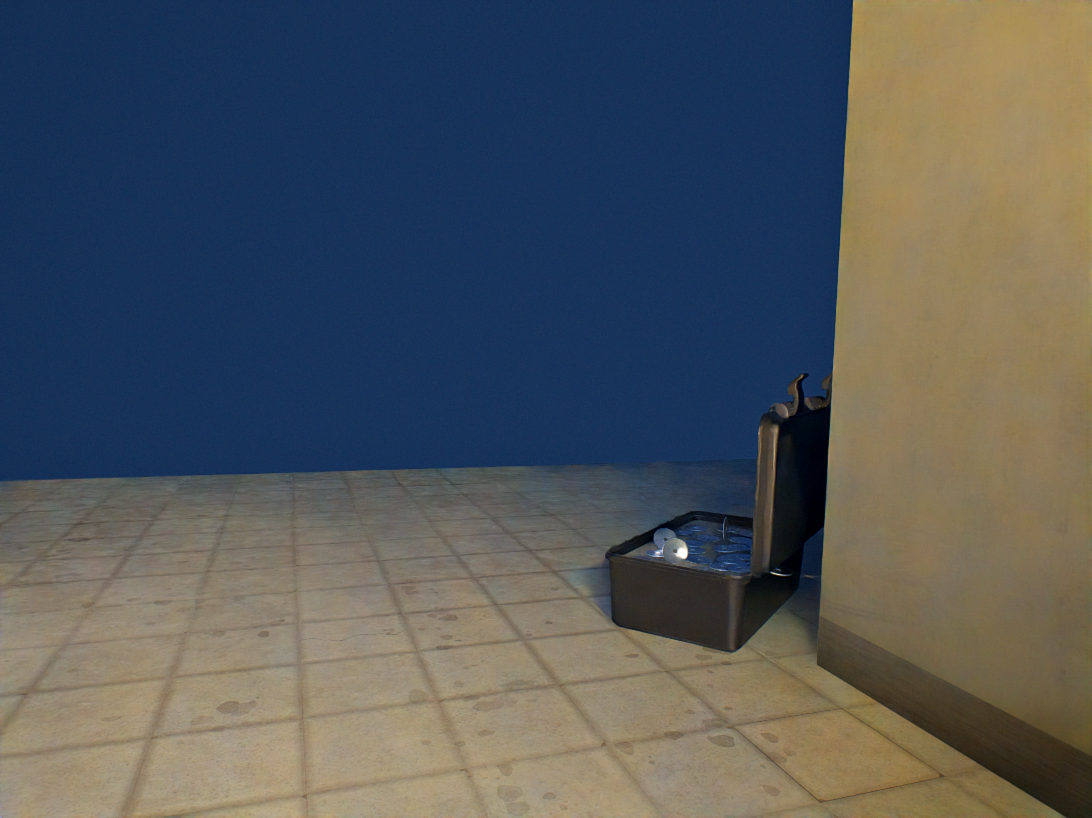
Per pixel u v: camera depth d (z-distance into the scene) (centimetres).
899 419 117.6
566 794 94.9
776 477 133.4
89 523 224.9
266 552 199.0
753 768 101.8
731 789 96.8
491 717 114.0
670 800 94.1
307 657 133.9
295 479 303.8
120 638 140.2
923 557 113.3
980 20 103.6
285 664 130.8
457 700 119.1
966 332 106.0
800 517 151.3
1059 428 93.3
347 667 130.2
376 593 168.8
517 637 145.4
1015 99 98.7
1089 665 89.9
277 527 225.7
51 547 198.7
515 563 194.6
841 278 129.7
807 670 133.6
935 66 110.8
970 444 105.4
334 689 121.8
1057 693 93.7
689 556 156.8
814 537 229.7
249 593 166.7
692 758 103.9
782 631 151.9
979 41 103.8
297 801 92.1
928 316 112.2
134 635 141.8
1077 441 91.2
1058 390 93.4
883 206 120.6
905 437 116.5
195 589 168.4
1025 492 97.6
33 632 142.0
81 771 97.2
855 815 92.0
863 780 99.6
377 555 198.8
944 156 109.4
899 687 117.8
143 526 223.0
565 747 106.0
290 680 124.7
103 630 143.8
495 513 251.6
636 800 94.0
